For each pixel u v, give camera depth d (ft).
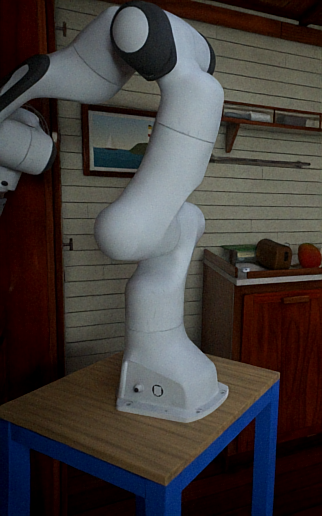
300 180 7.646
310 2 6.662
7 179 3.128
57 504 4.627
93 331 6.511
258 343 5.989
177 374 2.622
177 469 2.166
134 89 6.244
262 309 5.934
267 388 3.050
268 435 3.185
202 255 7.061
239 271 6.175
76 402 2.706
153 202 2.453
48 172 4.112
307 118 6.991
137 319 2.668
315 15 6.778
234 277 5.756
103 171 6.176
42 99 4.002
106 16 2.510
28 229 4.110
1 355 3.753
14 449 2.618
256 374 3.175
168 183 2.484
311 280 6.278
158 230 2.480
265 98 7.124
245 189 7.211
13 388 4.264
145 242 2.426
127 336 2.732
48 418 2.522
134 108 6.317
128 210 2.386
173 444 2.334
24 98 2.622
